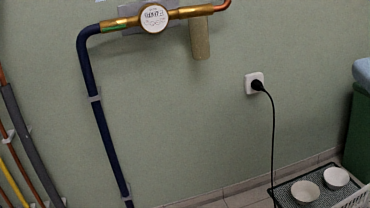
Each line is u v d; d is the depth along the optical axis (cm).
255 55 101.0
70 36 78.2
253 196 128.3
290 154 131.8
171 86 96.3
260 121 115.8
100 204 109.9
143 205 117.1
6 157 87.4
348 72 120.8
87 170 100.7
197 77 97.8
